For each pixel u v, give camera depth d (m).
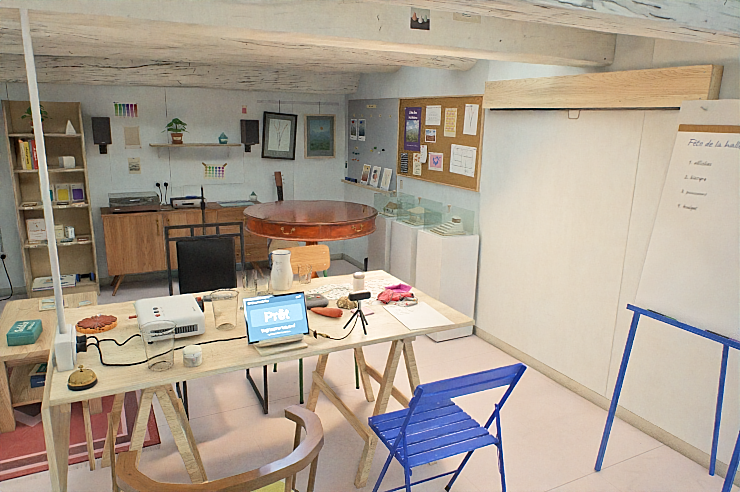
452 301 3.856
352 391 3.178
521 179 3.462
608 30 1.557
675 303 2.208
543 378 3.388
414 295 2.598
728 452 2.439
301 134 5.565
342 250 6.085
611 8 1.357
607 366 2.992
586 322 3.096
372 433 2.316
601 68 2.854
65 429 2.041
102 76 4.384
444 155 4.165
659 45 2.557
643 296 2.334
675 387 2.641
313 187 5.756
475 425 2.043
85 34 2.702
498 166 3.647
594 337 3.054
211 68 4.711
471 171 3.884
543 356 3.428
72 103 4.574
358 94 5.416
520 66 3.380
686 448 2.611
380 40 2.172
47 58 4.162
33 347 2.692
